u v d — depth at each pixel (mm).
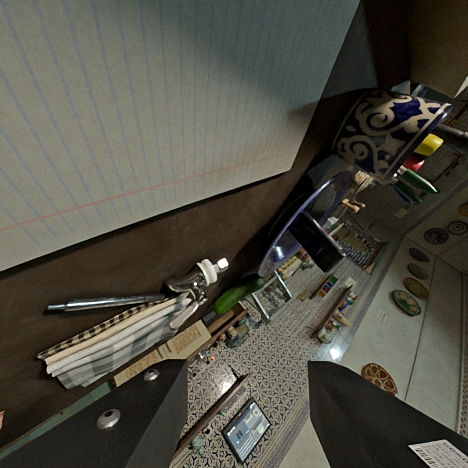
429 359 2098
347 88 206
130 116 87
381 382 1817
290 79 137
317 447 1413
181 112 102
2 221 80
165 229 166
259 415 1449
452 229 3321
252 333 1958
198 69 93
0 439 211
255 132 151
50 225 95
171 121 102
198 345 1493
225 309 408
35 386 189
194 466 1226
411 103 201
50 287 125
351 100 232
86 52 64
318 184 374
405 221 3890
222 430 1389
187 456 1133
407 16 207
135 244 154
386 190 3954
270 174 212
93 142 84
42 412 240
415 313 2447
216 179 158
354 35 155
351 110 235
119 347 214
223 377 1638
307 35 120
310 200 254
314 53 134
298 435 1448
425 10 184
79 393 281
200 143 124
